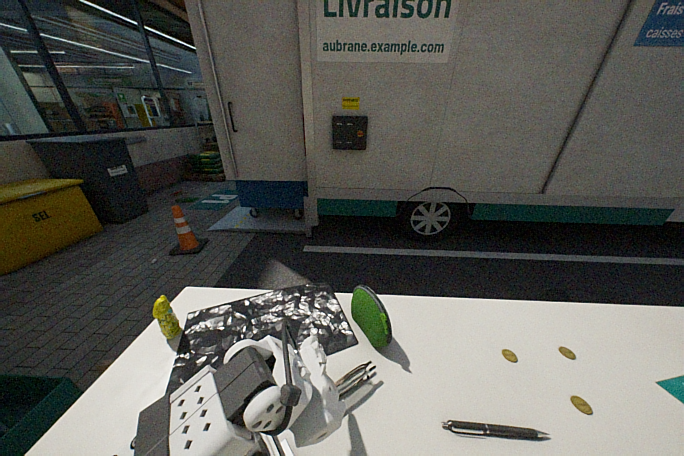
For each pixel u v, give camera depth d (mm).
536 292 1680
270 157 2002
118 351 1213
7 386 809
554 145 1767
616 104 1583
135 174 2676
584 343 407
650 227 2735
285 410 136
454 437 285
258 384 133
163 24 6971
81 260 1937
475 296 1632
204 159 4152
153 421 125
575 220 2063
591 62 1512
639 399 327
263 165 2036
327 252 2116
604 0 1368
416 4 1408
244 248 2153
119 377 342
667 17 1359
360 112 1710
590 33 1443
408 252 2138
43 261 1915
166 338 402
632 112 1602
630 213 2010
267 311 459
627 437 288
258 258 2009
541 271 1911
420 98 1651
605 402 323
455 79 1587
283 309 464
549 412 311
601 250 2235
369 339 396
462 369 362
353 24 1466
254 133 1907
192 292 505
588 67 1526
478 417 304
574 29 1436
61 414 753
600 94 1559
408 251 2154
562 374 357
